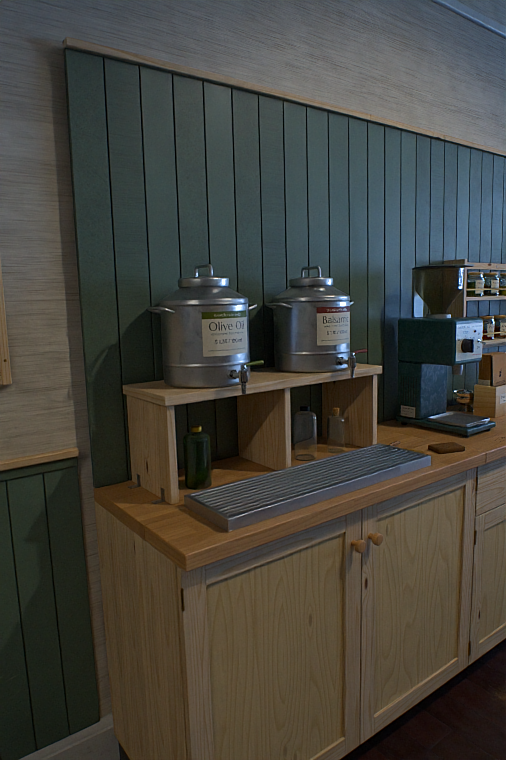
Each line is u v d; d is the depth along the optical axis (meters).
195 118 1.587
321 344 1.648
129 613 1.414
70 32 1.387
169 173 1.556
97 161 1.430
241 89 1.670
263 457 1.693
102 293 1.476
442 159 2.291
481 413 2.293
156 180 1.535
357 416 1.872
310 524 1.319
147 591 1.297
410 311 2.264
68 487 1.502
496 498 1.899
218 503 1.310
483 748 1.675
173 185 1.568
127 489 1.514
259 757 1.353
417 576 1.676
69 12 1.380
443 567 1.758
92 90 1.402
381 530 1.545
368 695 1.580
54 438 1.475
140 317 1.550
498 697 1.892
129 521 1.339
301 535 1.347
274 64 1.776
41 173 1.384
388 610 1.606
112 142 1.448
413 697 1.724
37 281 1.407
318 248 1.924
